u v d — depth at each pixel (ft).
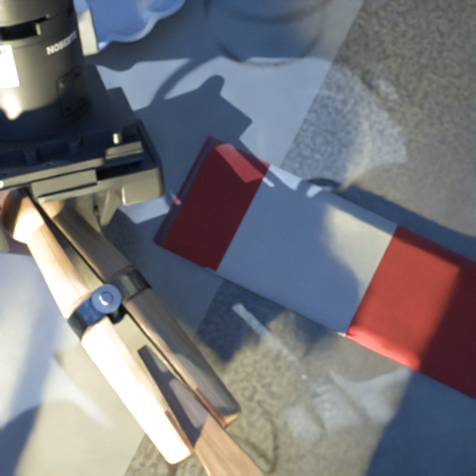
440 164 2.507
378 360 2.424
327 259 2.458
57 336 2.432
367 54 2.555
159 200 2.490
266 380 2.415
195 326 2.437
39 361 2.421
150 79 2.543
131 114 2.202
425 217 2.484
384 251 2.461
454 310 2.437
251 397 2.408
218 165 2.500
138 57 2.553
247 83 2.542
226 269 2.454
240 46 2.559
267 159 2.508
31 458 2.382
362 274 2.451
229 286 2.453
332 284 2.447
